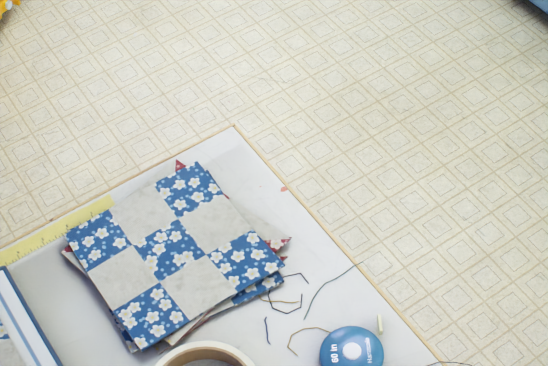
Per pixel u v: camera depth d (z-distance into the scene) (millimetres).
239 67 2064
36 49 2138
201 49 2106
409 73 2029
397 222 1784
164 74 2062
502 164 1860
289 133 1937
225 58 2084
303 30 2129
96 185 1875
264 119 1964
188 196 824
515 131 1913
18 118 2003
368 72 2036
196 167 844
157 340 735
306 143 1918
